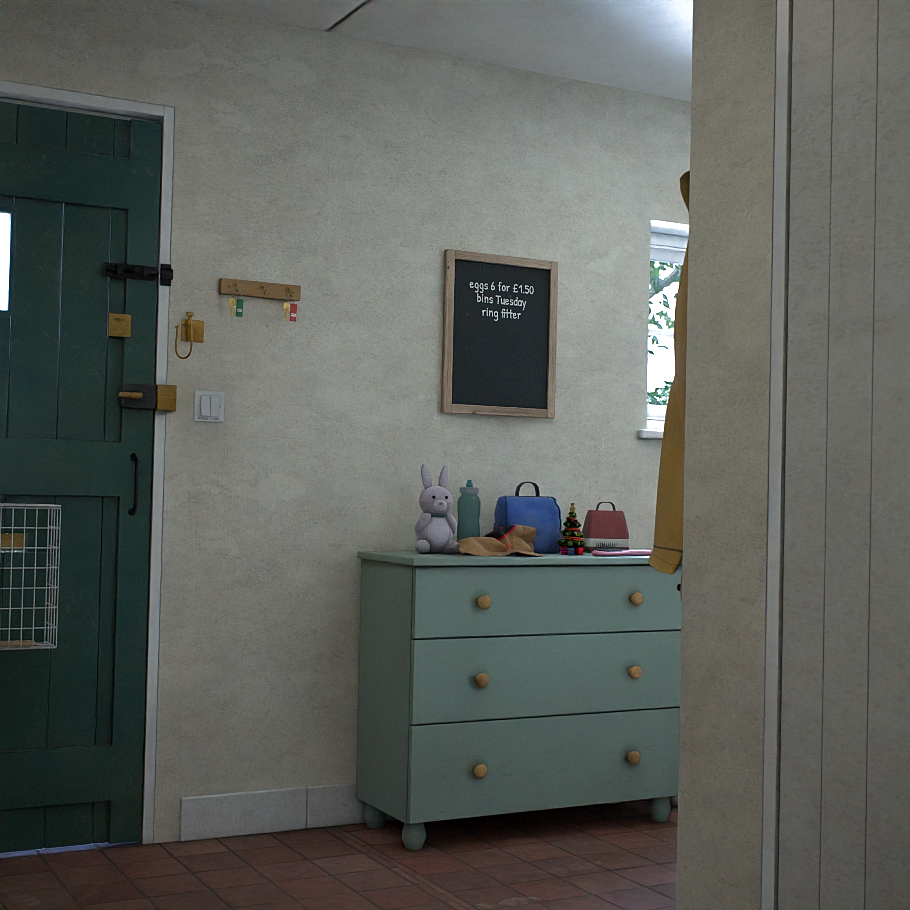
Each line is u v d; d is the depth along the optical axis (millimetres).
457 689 3724
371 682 3894
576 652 3906
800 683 2123
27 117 3597
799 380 2148
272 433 3883
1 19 3547
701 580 2342
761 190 2237
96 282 3676
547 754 3856
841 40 2091
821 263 2113
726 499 2290
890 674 1959
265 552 3869
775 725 2165
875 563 1992
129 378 3697
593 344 4402
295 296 3902
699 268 2375
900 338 1964
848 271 2061
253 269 3863
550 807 3859
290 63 3924
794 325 2163
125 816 3676
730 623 2270
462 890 3346
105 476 3663
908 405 1946
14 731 3561
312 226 3949
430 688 3685
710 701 2309
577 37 3976
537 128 4313
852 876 2012
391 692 3774
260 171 3876
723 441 2302
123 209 3703
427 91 4131
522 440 4272
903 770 1931
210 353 3800
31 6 3584
